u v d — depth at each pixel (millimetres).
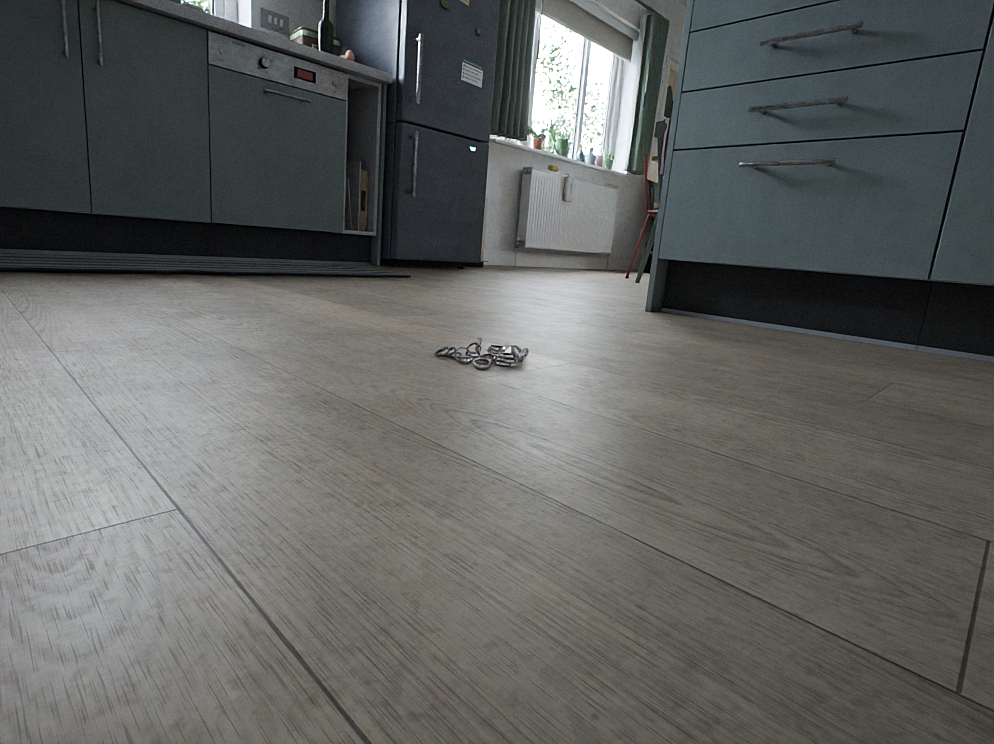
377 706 181
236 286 1375
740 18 1315
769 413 582
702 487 378
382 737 170
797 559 294
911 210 1117
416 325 984
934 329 1159
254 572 246
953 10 1046
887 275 1155
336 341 783
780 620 242
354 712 178
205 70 2090
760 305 1401
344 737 169
